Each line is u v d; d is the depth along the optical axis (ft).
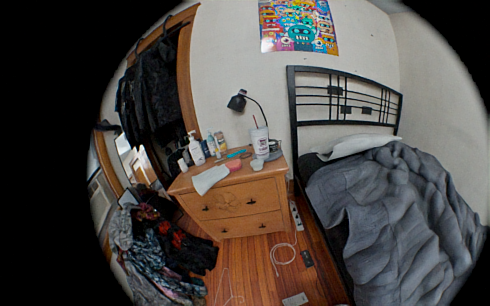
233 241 2.694
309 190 1.829
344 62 2.058
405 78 2.079
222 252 2.379
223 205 1.893
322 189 1.737
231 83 1.935
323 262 2.204
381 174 1.888
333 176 1.807
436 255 0.389
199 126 2.242
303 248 2.557
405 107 2.764
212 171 1.658
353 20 1.011
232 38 1.204
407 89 2.276
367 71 2.235
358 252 1.000
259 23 1.077
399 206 1.080
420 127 2.405
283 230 2.845
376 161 2.263
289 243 2.693
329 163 2.545
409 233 0.859
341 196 1.694
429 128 2.015
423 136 2.383
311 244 2.616
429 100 1.560
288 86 2.141
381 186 1.654
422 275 0.376
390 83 2.488
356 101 2.808
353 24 1.137
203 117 2.161
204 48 1.111
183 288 0.963
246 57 1.648
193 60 1.198
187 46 0.807
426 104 1.765
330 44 1.696
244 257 2.343
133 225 0.767
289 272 2.068
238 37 1.233
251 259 2.315
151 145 2.393
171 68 1.109
